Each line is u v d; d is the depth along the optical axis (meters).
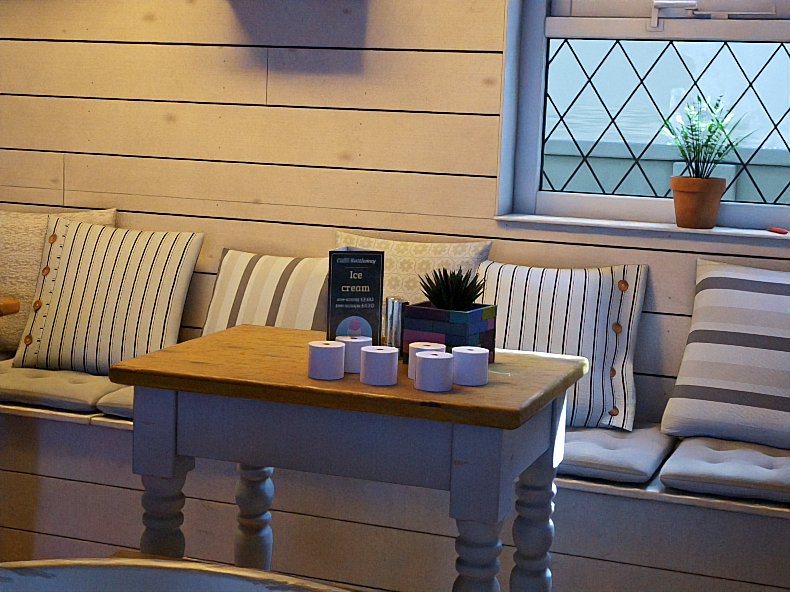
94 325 3.613
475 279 2.614
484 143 3.485
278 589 1.123
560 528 3.041
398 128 3.561
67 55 3.876
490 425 2.298
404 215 3.582
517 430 2.458
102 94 3.852
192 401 2.526
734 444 3.119
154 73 3.788
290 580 1.132
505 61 3.443
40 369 3.654
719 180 3.315
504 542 3.091
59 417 3.449
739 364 3.136
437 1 3.487
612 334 3.321
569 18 3.507
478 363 2.456
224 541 3.341
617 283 3.372
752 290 3.190
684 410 3.187
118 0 3.802
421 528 3.157
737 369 3.135
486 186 3.496
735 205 3.415
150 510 2.579
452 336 2.581
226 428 2.509
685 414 3.185
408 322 2.623
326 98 3.620
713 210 3.338
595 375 3.248
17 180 3.981
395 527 3.180
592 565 3.025
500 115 3.462
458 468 2.360
